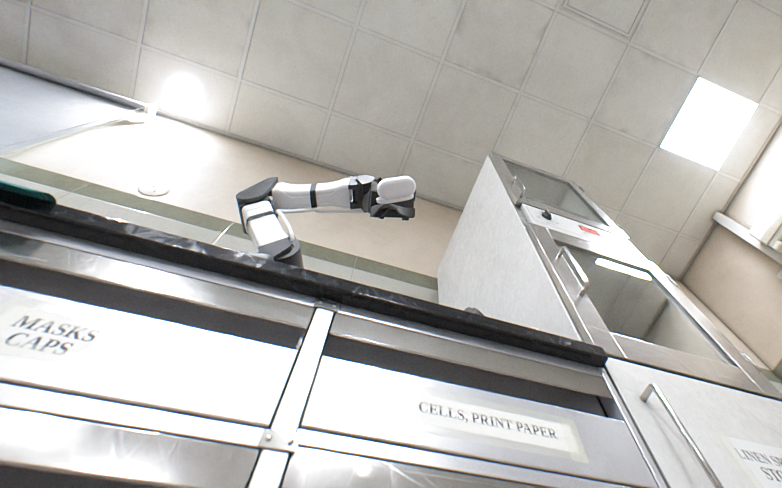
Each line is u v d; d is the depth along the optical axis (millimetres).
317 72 2423
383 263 1863
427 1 2360
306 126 2520
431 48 2448
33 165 1574
